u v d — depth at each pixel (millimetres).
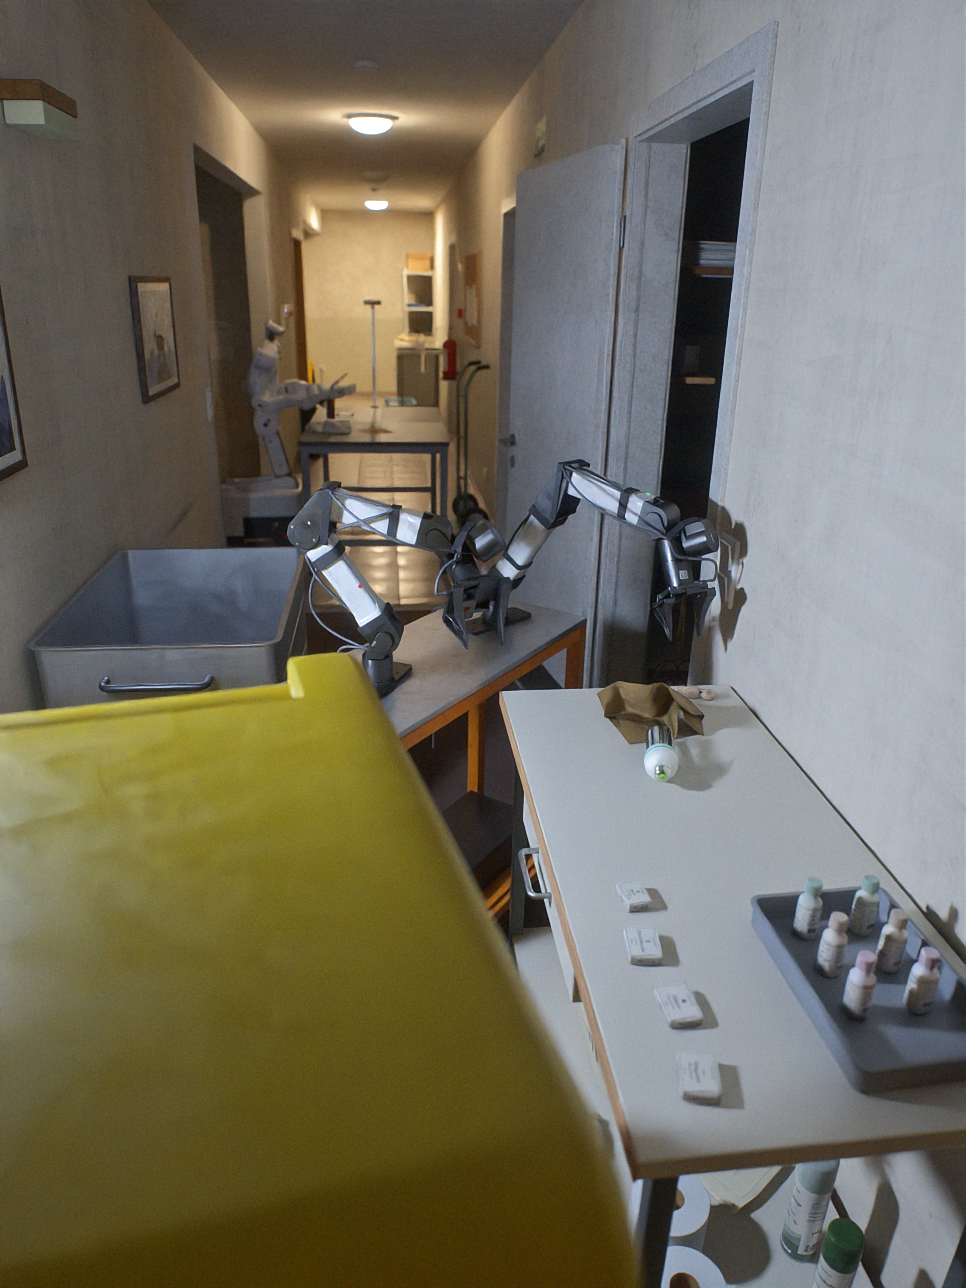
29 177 2123
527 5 3214
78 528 2446
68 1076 404
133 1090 398
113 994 454
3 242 1974
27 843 579
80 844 579
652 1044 1005
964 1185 1150
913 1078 944
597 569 3164
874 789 1366
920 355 1219
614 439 2876
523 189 3296
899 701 1293
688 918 1210
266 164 6599
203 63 4157
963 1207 1152
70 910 516
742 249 1785
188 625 2865
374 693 828
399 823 610
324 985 464
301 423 8705
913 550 1250
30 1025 433
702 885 1278
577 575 3120
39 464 2174
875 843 1365
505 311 5514
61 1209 344
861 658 1397
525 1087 404
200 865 561
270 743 717
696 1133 897
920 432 1225
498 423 5776
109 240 2757
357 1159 368
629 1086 951
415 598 4975
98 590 2505
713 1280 1238
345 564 1735
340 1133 380
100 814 614
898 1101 935
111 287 2774
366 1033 433
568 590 3217
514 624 2192
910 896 1272
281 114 5438
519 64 4095
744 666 1866
